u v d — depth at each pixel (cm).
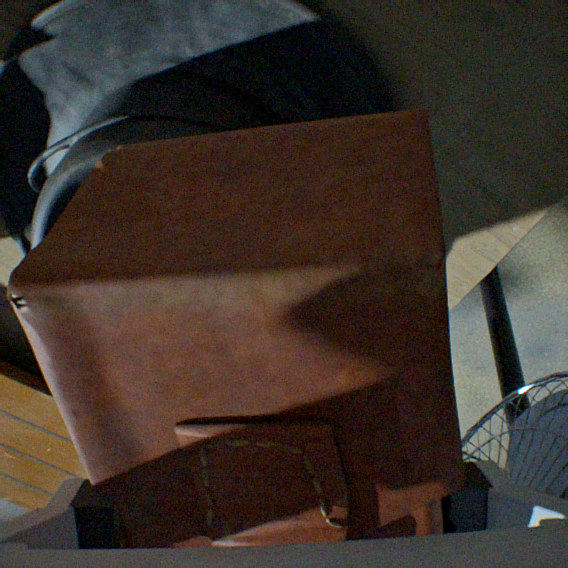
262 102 43.0
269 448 11.3
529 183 46.1
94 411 11.5
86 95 44.8
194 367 10.8
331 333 10.0
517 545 9.5
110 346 10.8
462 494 13.5
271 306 9.9
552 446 62.8
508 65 40.9
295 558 9.5
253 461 11.5
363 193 11.0
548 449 63.3
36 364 64.1
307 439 11.0
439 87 42.4
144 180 12.9
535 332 150.6
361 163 11.9
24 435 65.7
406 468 11.3
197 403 11.2
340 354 10.2
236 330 10.2
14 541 11.7
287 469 11.5
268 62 42.0
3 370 60.1
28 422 64.1
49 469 69.2
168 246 10.6
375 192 11.0
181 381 11.0
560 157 44.5
